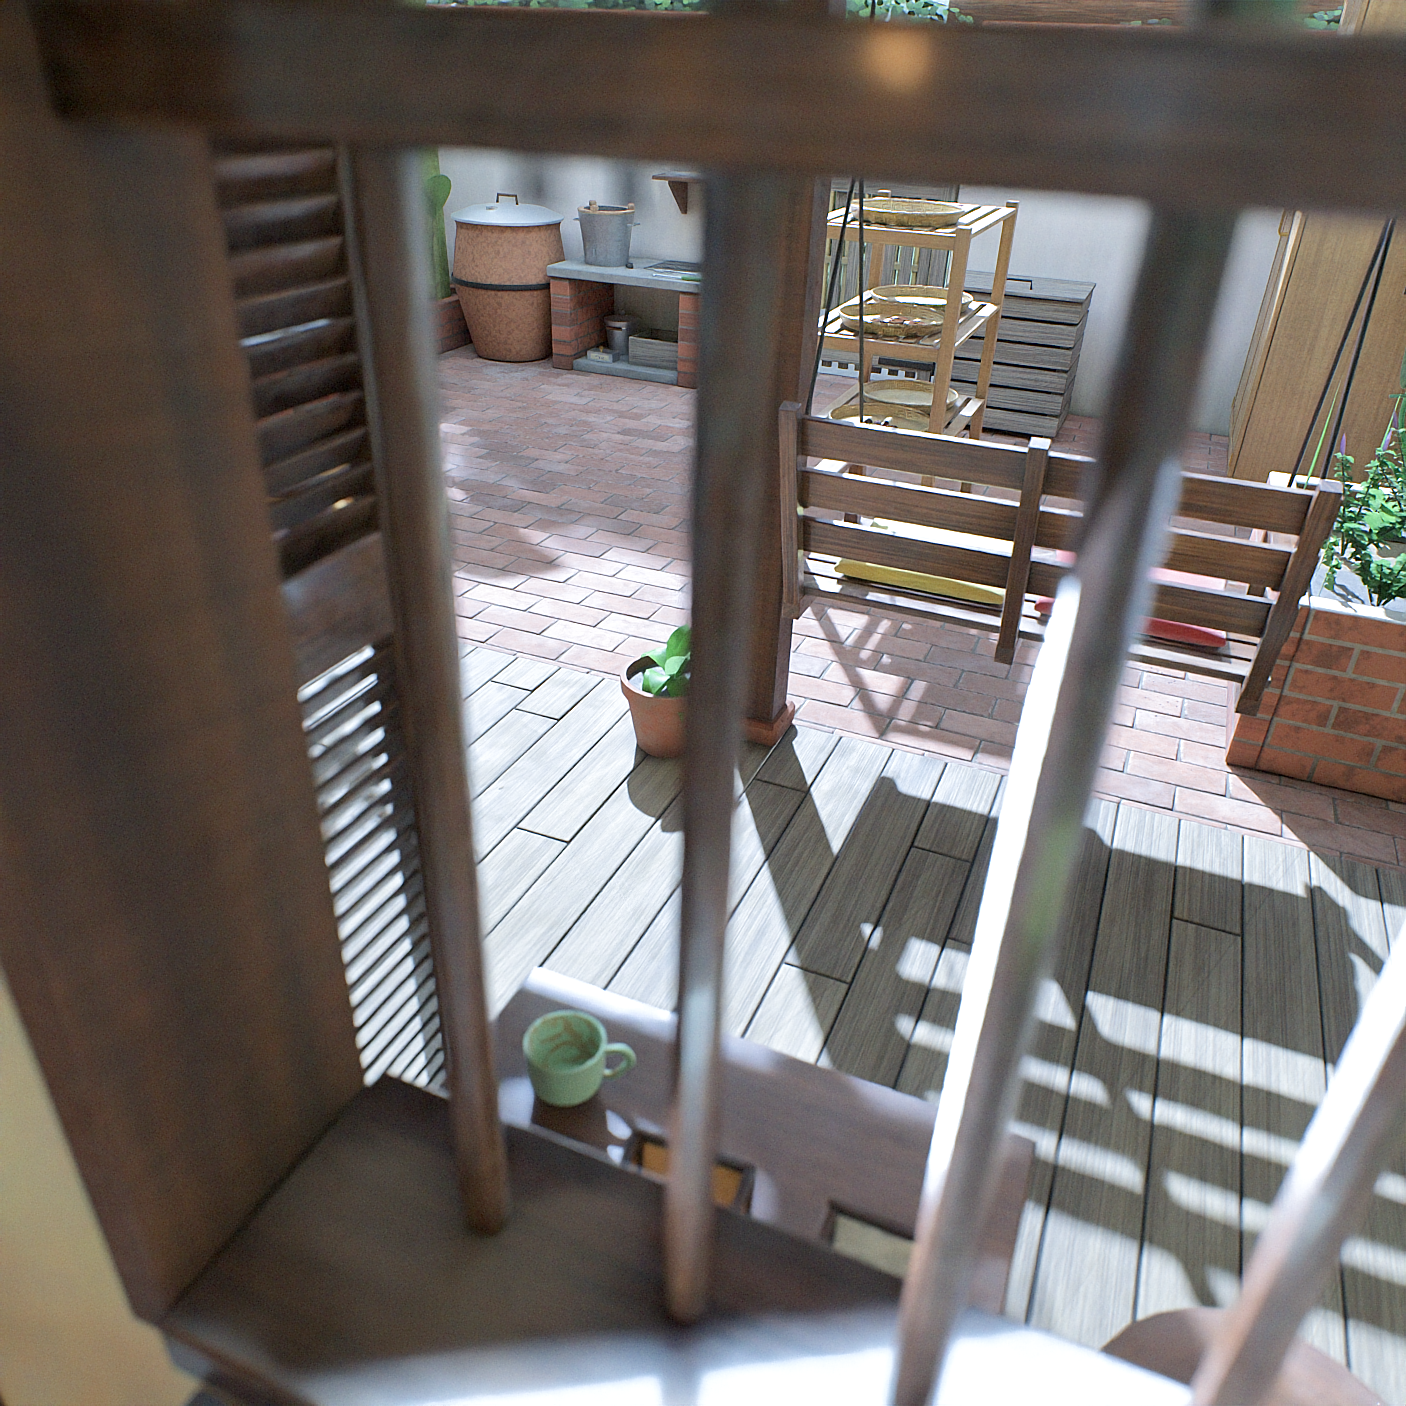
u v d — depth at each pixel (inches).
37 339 15.78
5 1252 27.06
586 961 82.79
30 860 17.67
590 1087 43.82
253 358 33.13
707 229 12.69
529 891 89.39
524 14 12.13
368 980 80.31
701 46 11.57
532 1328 23.20
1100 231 201.96
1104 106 10.43
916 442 82.53
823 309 300.64
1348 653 100.40
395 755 44.63
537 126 12.64
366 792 43.93
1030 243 207.35
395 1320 23.24
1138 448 11.88
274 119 13.91
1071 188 10.84
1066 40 10.31
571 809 99.21
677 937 18.23
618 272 220.24
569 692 117.18
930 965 83.72
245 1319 23.15
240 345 19.22
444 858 19.55
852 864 93.87
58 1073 20.25
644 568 146.14
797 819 99.13
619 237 222.89
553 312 229.11
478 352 240.04
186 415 18.49
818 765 106.82
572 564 146.46
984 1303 38.00
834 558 102.29
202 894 21.45
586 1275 24.24
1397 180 9.83
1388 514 117.51
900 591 96.80
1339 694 102.35
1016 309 193.01
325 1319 23.21
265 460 35.26
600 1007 49.09
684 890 17.61
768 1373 22.58
